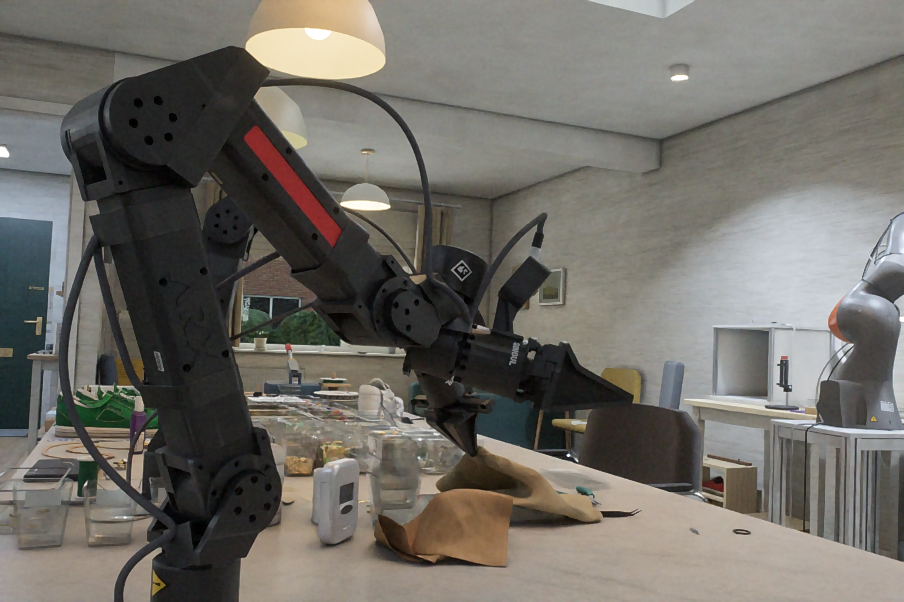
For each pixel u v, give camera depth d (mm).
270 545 871
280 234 608
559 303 6527
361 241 633
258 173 569
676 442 1923
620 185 5856
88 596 681
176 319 524
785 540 989
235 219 1030
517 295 708
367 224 7376
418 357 705
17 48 3943
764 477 4254
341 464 890
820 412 2637
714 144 4923
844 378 2607
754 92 4362
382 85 4504
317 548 866
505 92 4541
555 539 949
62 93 4017
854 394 2563
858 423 2552
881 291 2650
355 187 5955
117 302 6581
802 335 3859
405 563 822
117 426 1673
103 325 4918
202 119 519
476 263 725
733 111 4723
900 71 3737
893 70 3772
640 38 3669
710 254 4905
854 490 2396
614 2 3340
